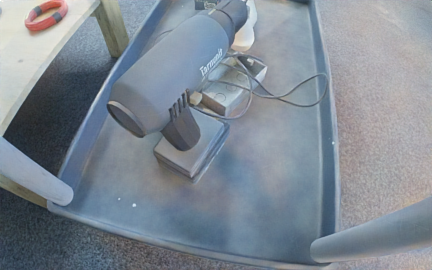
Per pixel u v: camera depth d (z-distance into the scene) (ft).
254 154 1.307
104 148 1.315
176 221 1.122
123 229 0.958
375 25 2.838
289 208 1.155
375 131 1.942
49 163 1.758
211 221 1.125
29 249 1.404
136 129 0.660
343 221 1.555
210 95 1.366
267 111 1.452
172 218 1.129
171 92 0.628
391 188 1.669
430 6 3.466
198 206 1.161
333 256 0.728
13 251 1.382
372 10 3.061
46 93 2.139
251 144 1.337
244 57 1.558
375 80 2.269
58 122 1.961
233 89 1.522
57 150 1.820
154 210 1.147
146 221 1.118
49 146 1.837
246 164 1.277
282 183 1.223
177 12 1.998
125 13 2.813
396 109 2.078
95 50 2.445
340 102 2.098
